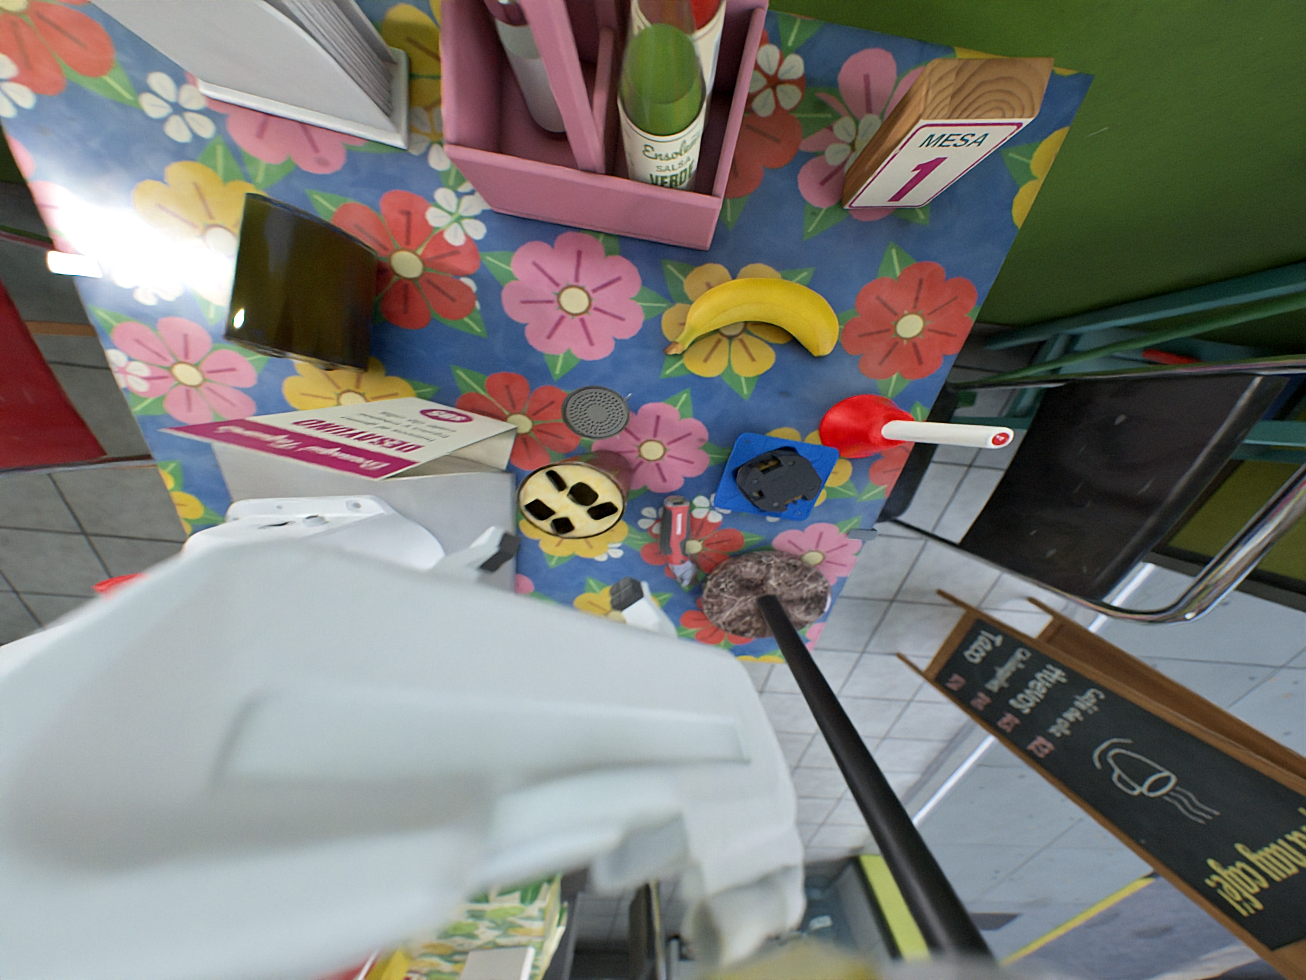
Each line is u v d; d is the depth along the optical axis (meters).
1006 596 1.362
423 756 0.059
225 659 0.052
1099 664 1.089
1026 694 1.056
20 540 1.165
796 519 0.340
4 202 0.799
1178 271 0.557
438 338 0.287
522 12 0.161
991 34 0.269
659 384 0.306
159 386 0.298
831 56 0.223
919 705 1.632
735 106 0.189
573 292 0.275
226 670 0.051
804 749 1.760
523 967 0.824
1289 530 0.285
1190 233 0.466
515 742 0.071
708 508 0.359
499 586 0.380
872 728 1.699
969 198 0.256
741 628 0.397
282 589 0.064
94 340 0.920
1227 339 0.807
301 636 0.061
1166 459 0.339
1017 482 0.465
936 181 0.226
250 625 0.057
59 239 0.254
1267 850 0.681
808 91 0.230
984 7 0.253
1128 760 0.857
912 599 1.358
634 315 0.283
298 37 0.172
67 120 0.228
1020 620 1.418
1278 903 0.667
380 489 0.329
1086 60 0.279
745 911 0.080
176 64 0.219
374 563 0.082
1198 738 0.765
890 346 0.297
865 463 0.341
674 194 0.204
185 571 0.056
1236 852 0.712
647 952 0.824
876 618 1.396
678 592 0.404
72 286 0.869
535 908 0.768
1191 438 0.324
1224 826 0.727
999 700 1.120
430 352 0.291
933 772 1.873
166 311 0.275
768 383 0.308
